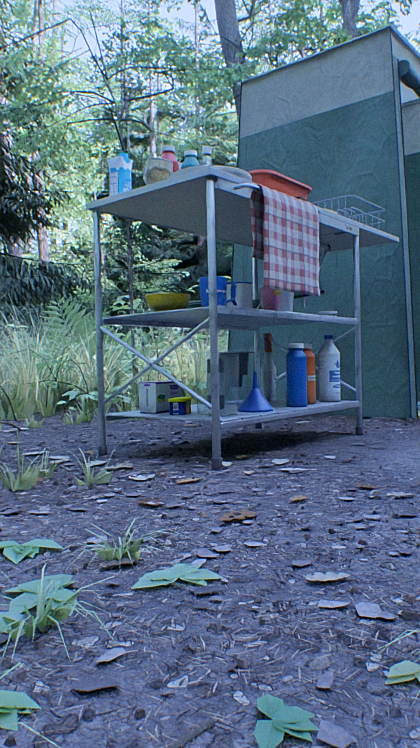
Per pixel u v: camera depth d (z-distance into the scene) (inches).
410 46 114.35
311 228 72.13
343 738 17.33
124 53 176.91
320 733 17.64
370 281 110.20
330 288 115.94
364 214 102.36
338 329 114.27
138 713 18.87
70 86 429.97
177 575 31.18
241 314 66.11
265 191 64.69
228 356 85.27
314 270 72.86
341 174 114.14
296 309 120.66
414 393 105.85
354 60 111.71
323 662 21.82
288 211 67.93
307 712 18.65
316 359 117.11
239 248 128.65
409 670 21.02
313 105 117.46
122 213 77.00
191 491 52.33
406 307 104.61
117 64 170.92
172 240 670.57
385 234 94.95
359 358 88.82
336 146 114.95
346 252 113.54
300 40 254.25
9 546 36.68
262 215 67.32
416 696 19.20
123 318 74.84
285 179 84.07
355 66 111.49
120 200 70.86
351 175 112.38
